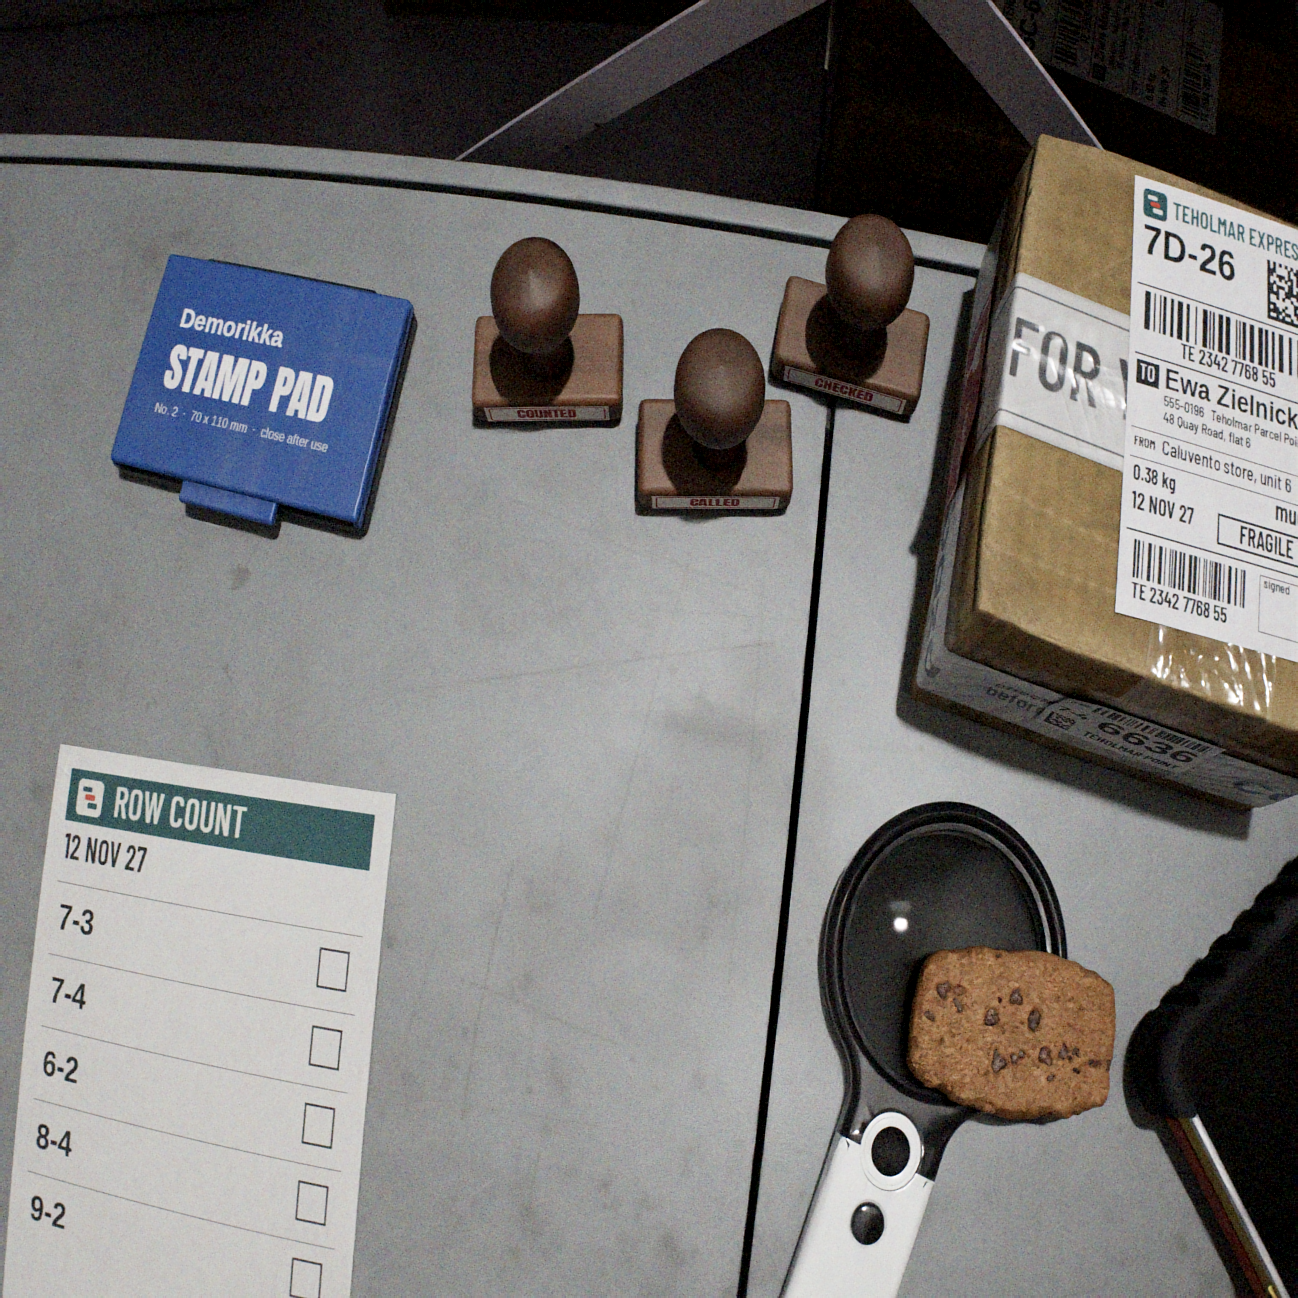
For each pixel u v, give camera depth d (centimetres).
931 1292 39.2
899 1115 39.1
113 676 44.6
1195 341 35.4
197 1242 40.0
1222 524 34.2
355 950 42.1
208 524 45.7
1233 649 33.4
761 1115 74.0
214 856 42.9
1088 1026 38.2
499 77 76.0
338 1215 40.2
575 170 74.3
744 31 41.6
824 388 45.1
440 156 74.9
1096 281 36.0
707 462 43.1
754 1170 73.3
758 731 43.4
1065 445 34.9
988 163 55.4
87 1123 41.0
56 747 44.1
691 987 41.7
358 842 42.9
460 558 45.1
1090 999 38.4
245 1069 41.3
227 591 45.1
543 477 45.6
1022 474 34.7
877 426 45.7
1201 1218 39.3
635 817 42.9
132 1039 41.6
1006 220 39.7
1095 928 41.6
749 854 42.6
